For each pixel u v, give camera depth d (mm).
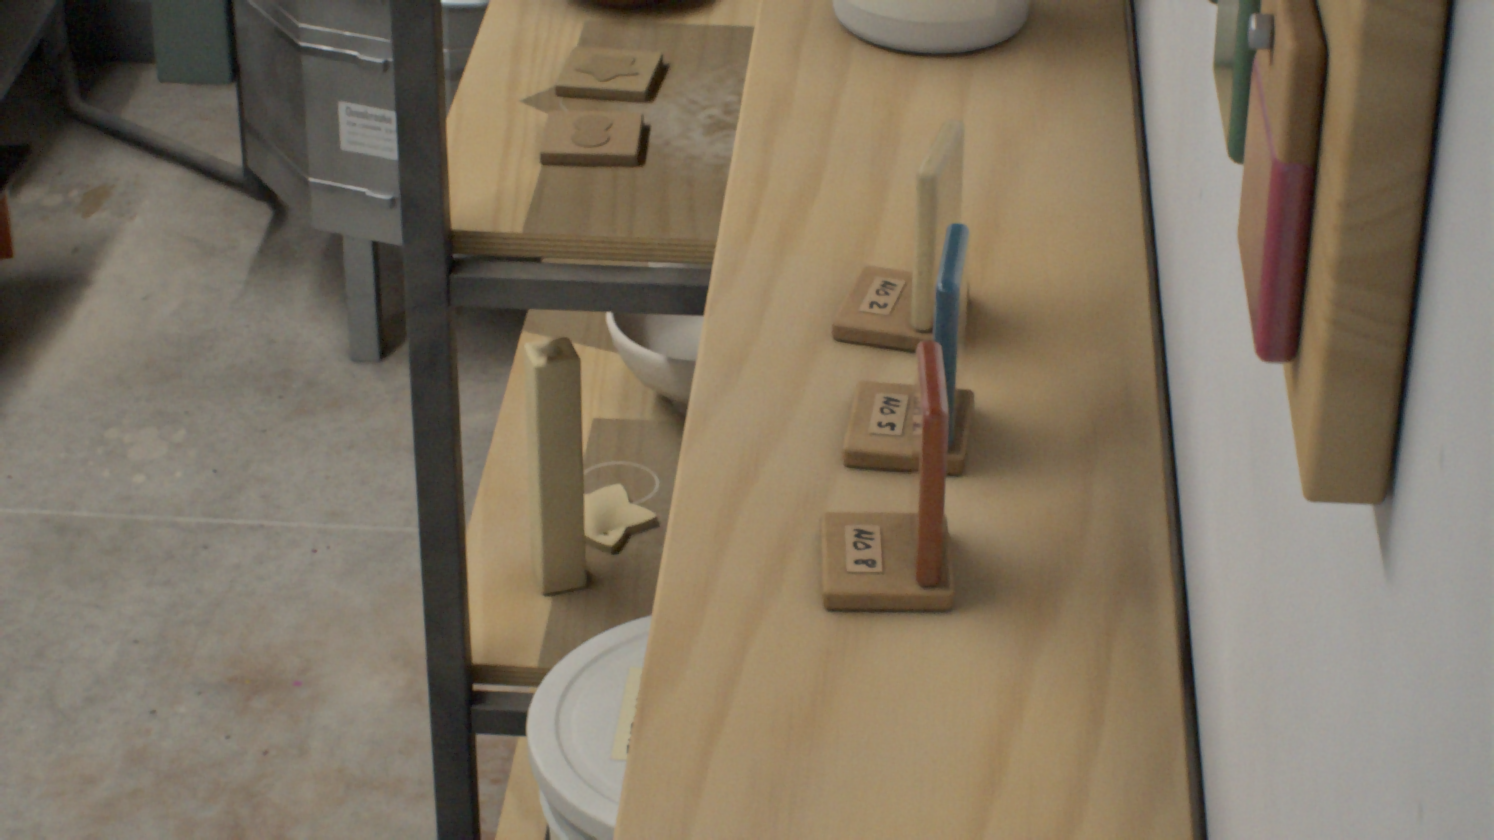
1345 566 594
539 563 2350
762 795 855
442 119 2040
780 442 1017
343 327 3787
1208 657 872
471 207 2131
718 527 973
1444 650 476
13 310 3821
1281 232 540
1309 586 649
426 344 2114
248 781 3003
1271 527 726
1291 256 542
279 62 3537
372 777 3011
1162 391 1091
